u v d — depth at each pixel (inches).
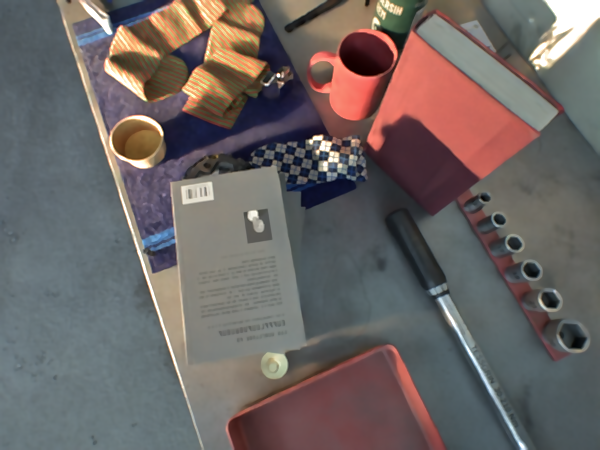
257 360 17.47
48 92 61.16
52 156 57.70
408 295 18.35
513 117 11.38
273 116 21.17
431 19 12.57
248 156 20.42
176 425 46.59
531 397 16.97
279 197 13.54
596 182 20.10
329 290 18.43
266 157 20.26
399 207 19.71
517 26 22.47
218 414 16.80
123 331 49.96
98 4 23.84
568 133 20.99
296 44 22.87
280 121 21.08
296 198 15.91
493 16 23.80
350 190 19.83
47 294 51.44
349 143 19.68
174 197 13.53
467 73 11.92
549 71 21.67
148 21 23.09
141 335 49.80
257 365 17.41
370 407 16.73
